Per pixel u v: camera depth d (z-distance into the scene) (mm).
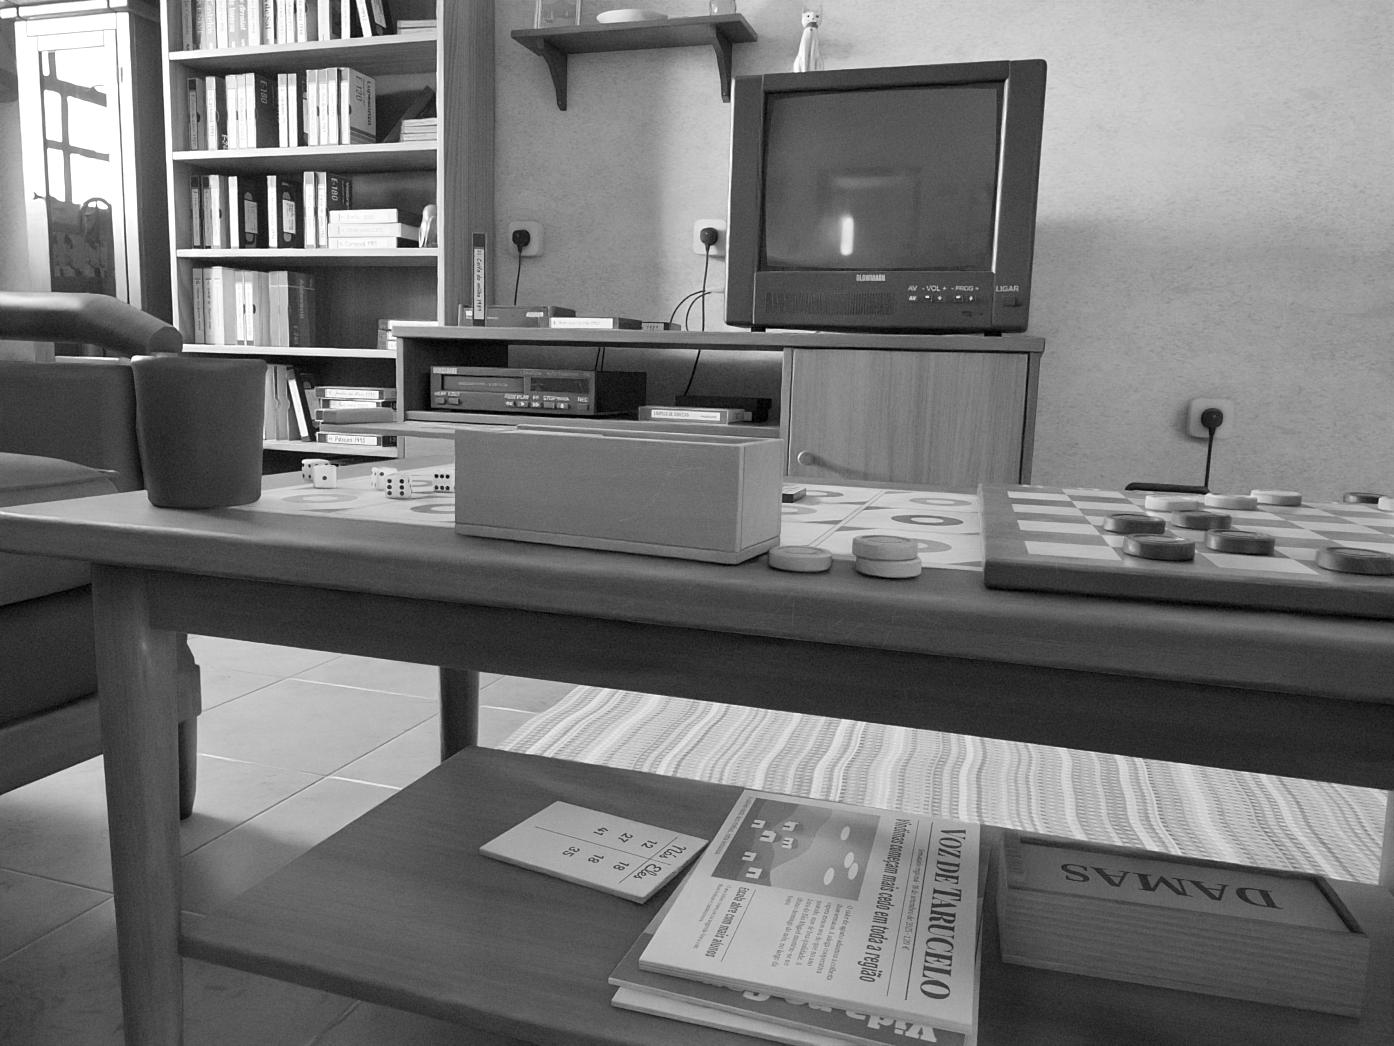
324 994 893
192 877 1086
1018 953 672
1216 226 2155
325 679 1774
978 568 512
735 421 2086
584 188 2566
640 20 2320
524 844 809
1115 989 650
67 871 1090
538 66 2563
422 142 2401
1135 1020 619
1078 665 426
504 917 712
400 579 520
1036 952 669
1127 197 2199
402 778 1362
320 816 1240
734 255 1956
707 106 2447
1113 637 420
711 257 2490
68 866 1101
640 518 519
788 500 748
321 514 623
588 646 544
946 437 1868
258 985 903
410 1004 627
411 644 578
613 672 542
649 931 685
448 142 2401
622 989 627
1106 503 687
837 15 2332
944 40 2270
